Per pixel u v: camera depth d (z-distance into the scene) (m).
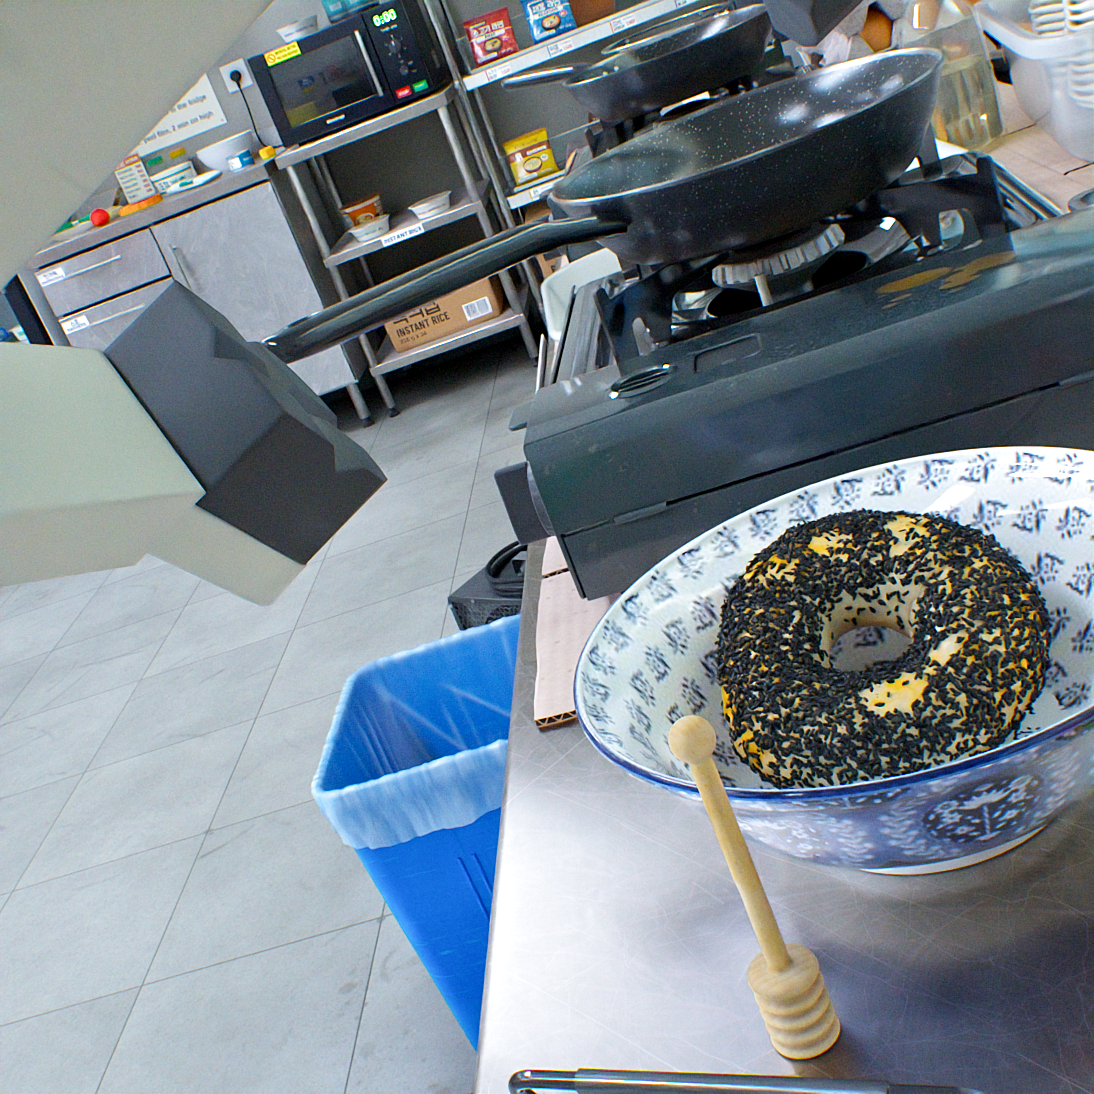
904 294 0.645
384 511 3.766
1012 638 0.450
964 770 0.358
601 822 0.533
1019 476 0.510
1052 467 0.501
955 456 0.528
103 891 2.435
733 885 0.471
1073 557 0.490
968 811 0.381
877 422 0.626
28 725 3.293
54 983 2.222
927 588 0.473
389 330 4.582
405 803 1.376
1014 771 0.366
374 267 4.952
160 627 3.580
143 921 2.294
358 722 1.570
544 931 0.486
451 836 1.403
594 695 0.474
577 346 0.809
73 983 2.202
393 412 4.630
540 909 0.498
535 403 0.705
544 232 0.708
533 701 0.640
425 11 4.608
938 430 0.625
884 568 0.489
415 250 4.923
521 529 0.704
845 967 0.418
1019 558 0.509
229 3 0.066
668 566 0.536
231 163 4.356
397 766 1.634
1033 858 0.430
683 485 0.646
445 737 1.654
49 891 2.508
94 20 0.062
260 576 0.110
